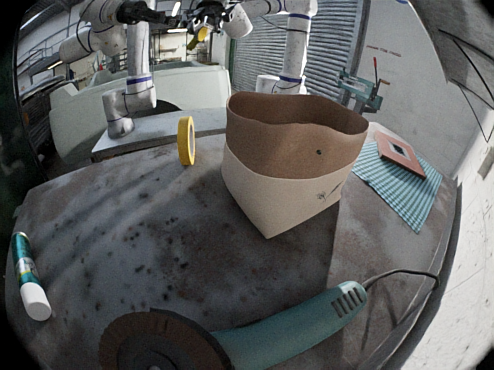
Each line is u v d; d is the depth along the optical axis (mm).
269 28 2610
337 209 350
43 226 189
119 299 164
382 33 1153
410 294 196
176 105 1275
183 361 81
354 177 448
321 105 350
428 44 766
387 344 127
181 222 288
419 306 149
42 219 199
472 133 713
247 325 148
